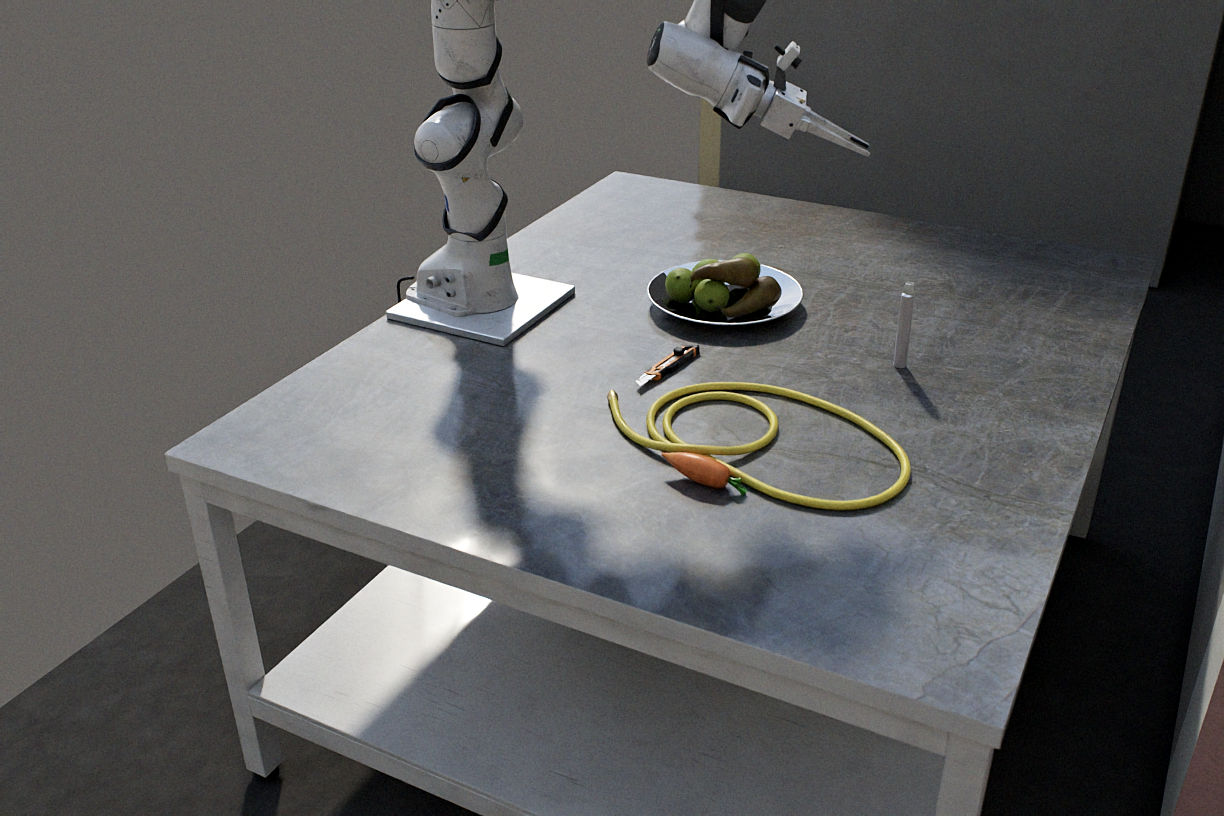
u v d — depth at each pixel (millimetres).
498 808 1889
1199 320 3895
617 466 1818
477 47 2038
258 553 2836
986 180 4210
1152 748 2267
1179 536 2859
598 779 1906
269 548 2853
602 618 1577
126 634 2585
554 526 1682
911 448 1855
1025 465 1809
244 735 2164
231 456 1855
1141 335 3803
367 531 1713
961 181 4254
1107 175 4008
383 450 1866
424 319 2245
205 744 2300
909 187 4356
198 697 2413
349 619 2257
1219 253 4387
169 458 1864
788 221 2718
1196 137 4112
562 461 1832
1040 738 2292
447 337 2213
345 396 2019
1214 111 4442
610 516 1702
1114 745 2275
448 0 1998
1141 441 3240
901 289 2382
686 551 1628
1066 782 2196
